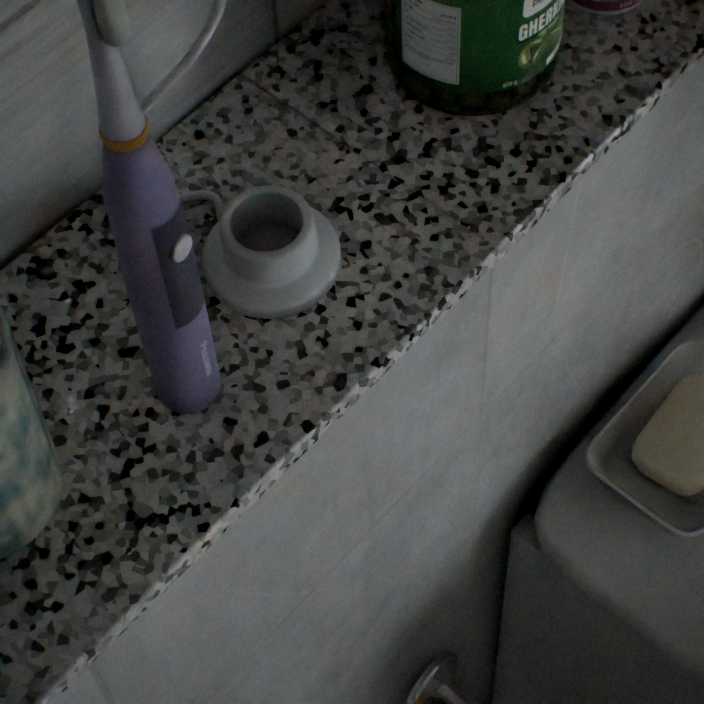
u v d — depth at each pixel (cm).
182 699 67.8
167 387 59.8
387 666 92.1
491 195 67.2
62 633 56.6
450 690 98.4
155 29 65.5
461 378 72.7
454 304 65.3
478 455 82.0
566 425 92.9
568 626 98.1
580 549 90.3
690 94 75.4
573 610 95.7
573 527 91.1
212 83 71.2
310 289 63.7
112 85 46.2
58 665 55.9
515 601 101.9
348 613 79.9
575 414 93.1
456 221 66.5
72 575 57.9
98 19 43.5
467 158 68.4
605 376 93.5
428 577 88.0
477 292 67.8
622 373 96.4
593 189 72.1
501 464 86.5
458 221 66.5
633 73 70.8
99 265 66.0
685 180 83.1
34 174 64.6
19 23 58.6
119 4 43.2
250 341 63.4
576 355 85.9
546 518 91.5
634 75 70.8
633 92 70.2
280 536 65.8
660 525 89.4
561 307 78.7
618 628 92.5
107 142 48.2
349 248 65.9
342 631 80.8
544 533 91.3
